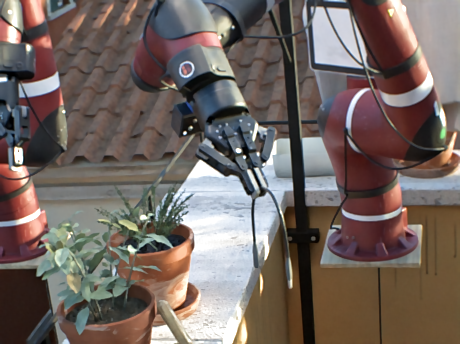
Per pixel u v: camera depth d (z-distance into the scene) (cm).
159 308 180.1
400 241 226.8
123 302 187.4
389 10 178.8
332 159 221.8
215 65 147.5
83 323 176.2
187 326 207.5
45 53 213.9
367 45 182.0
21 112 165.4
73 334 177.8
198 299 212.6
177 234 215.6
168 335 204.7
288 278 144.0
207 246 244.2
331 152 219.7
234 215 260.9
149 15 152.0
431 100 193.0
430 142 198.5
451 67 221.9
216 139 146.4
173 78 147.3
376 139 203.6
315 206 277.3
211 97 146.6
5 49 168.1
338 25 213.7
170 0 151.1
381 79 189.5
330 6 213.2
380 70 186.3
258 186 145.0
